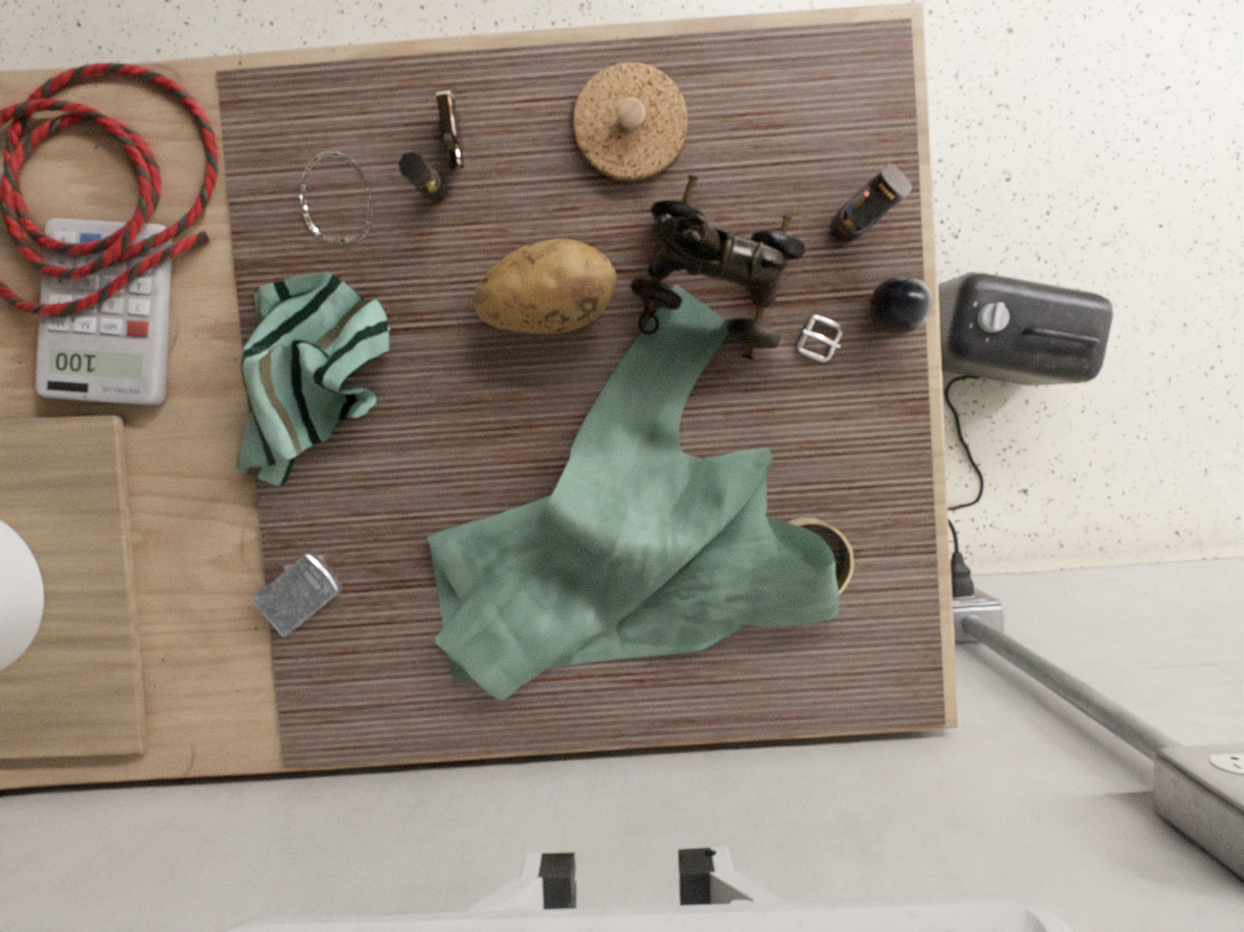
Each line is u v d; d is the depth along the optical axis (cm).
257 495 76.7
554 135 74.4
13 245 75.7
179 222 74.0
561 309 69.7
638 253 75.0
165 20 146.4
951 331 128.8
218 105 74.8
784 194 74.6
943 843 60.8
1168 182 146.7
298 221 75.1
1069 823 62.1
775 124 74.2
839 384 75.6
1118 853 57.8
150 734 78.5
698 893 25.5
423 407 76.1
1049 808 64.5
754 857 60.8
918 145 74.5
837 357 75.5
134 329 74.2
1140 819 61.9
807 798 69.0
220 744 78.5
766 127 74.2
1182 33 145.1
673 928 21.2
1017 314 126.4
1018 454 150.0
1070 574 138.1
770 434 76.0
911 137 74.2
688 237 60.1
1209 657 94.7
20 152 73.9
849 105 74.1
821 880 57.4
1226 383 148.9
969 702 86.9
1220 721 77.7
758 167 74.5
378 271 75.3
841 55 73.8
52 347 74.5
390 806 72.8
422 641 77.5
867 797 68.4
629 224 74.9
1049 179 146.9
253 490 77.0
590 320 71.4
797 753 77.5
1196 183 146.7
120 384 74.5
